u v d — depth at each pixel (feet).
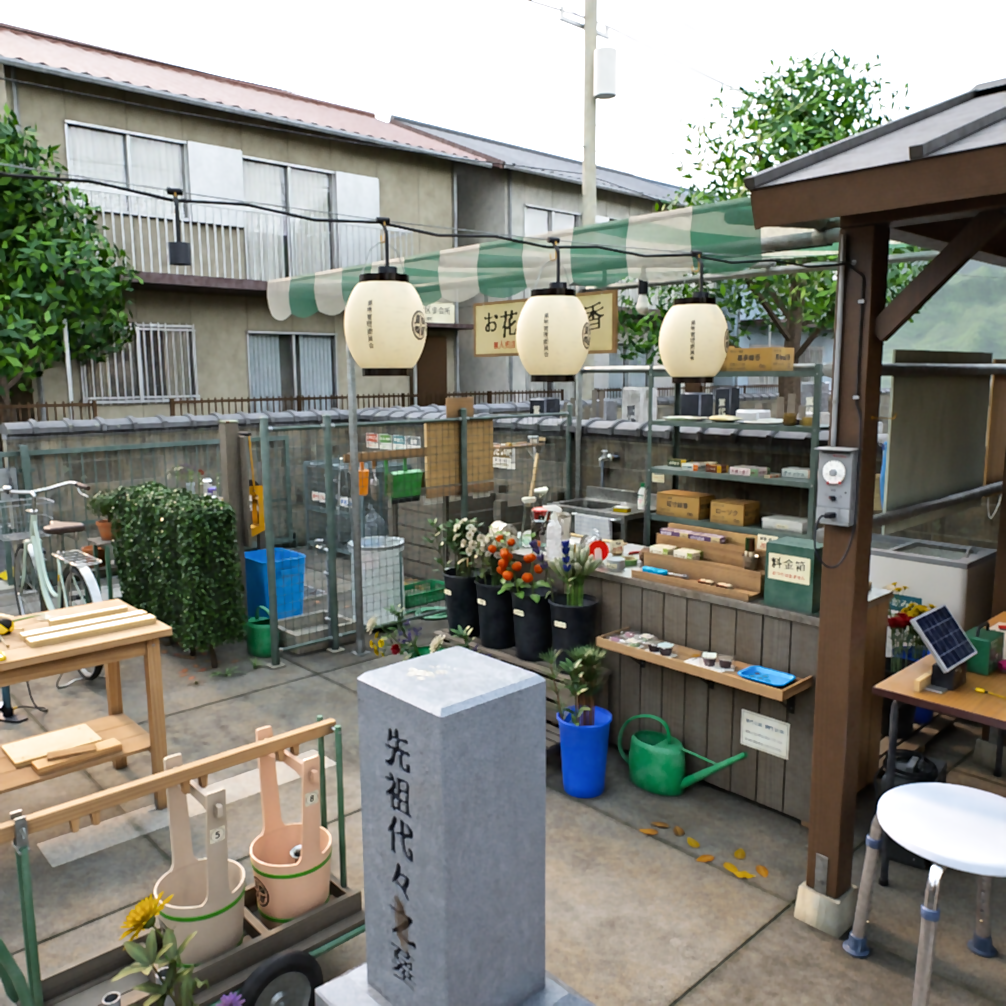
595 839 10.583
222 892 7.183
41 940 8.753
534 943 5.020
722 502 17.732
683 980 8.117
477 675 4.837
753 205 7.432
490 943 4.759
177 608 16.941
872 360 7.993
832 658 8.491
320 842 8.334
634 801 11.516
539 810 4.924
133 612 11.550
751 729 11.210
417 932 4.710
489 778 4.614
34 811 11.354
